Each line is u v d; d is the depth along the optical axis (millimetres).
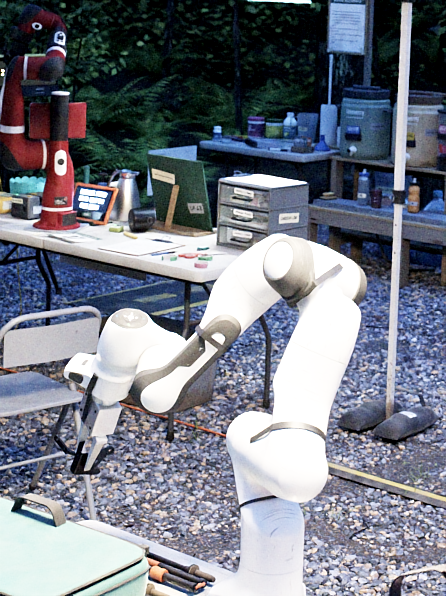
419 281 9032
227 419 6149
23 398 4834
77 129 6434
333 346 2480
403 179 6016
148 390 2661
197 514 5054
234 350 7240
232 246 6115
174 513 5066
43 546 2395
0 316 7729
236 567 4621
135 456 5636
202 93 15533
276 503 2504
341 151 9415
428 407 6398
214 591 2557
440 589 4515
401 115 5986
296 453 2397
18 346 4635
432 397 6587
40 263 7109
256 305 2660
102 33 19515
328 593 4445
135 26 20303
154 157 6525
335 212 9097
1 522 2477
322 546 4822
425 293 8710
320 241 10288
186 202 6464
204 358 2654
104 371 2752
